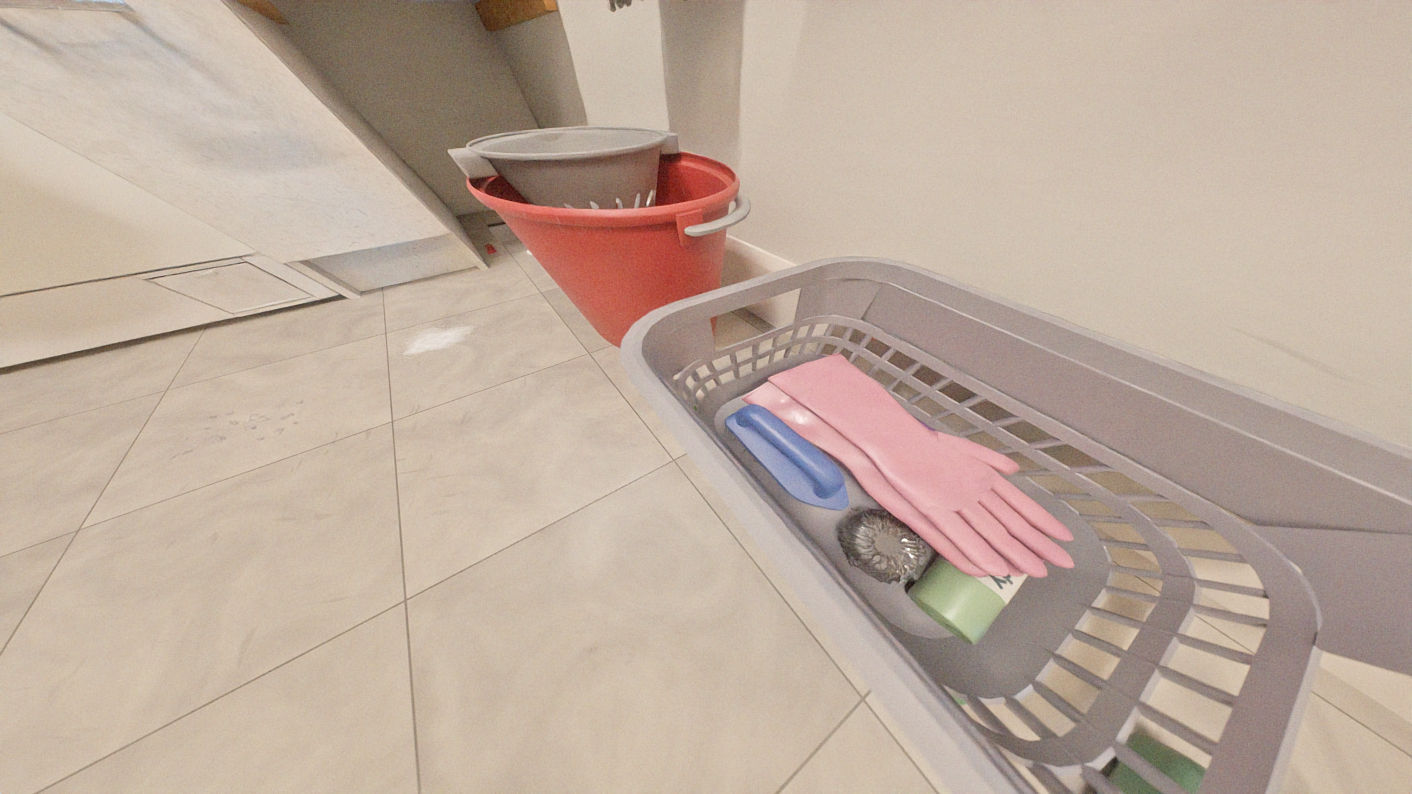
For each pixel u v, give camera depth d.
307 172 0.409
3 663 0.220
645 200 0.329
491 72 0.703
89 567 0.263
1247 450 0.149
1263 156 0.127
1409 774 0.180
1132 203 0.159
